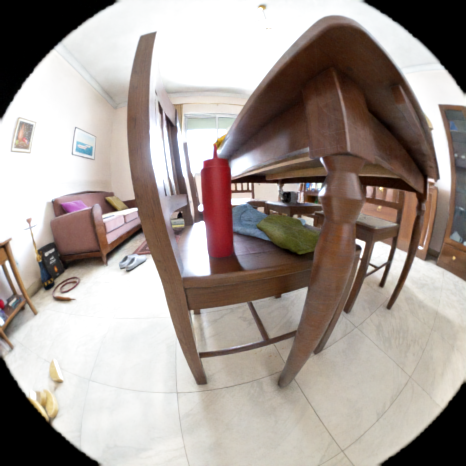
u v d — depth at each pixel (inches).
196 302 9.30
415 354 7.77
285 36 17.12
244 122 10.66
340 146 4.39
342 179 5.23
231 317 26.29
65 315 16.67
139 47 2.53
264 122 10.57
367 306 23.39
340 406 7.55
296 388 12.12
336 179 5.42
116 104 61.87
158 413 7.77
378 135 5.37
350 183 5.05
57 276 29.12
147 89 4.40
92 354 12.15
